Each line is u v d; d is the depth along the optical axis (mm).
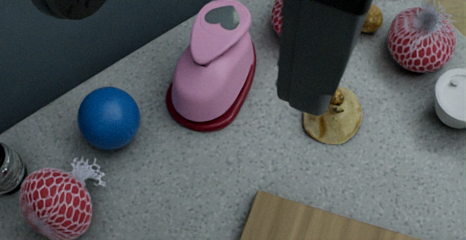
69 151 547
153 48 604
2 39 549
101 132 499
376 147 528
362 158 523
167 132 551
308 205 503
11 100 626
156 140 547
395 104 550
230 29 520
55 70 638
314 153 529
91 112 499
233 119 550
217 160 532
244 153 534
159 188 521
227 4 540
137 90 578
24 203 457
